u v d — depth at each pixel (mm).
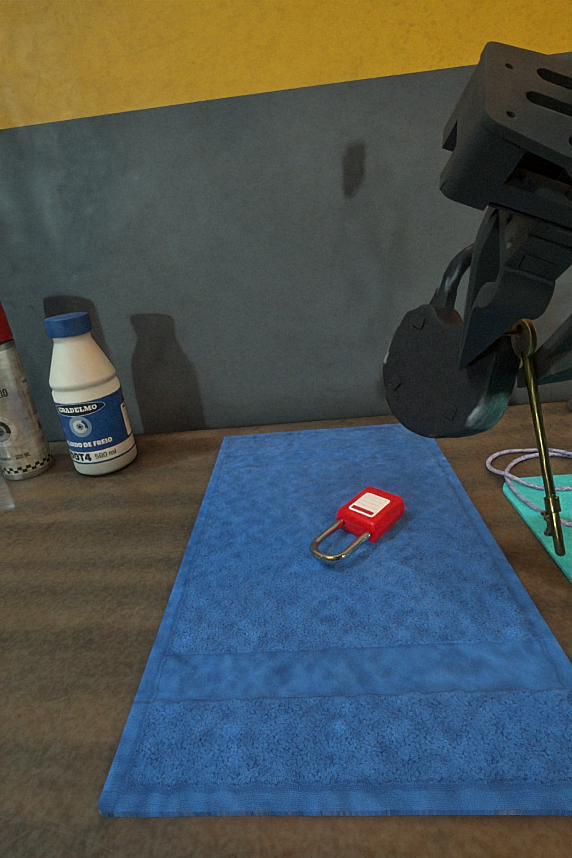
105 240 526
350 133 473
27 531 423
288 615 295
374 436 523
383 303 542
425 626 275
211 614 302
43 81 465
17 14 443
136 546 386
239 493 440
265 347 570
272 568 338
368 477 442
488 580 304
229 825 195
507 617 274
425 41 439
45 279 546
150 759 220
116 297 552
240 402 601
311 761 212
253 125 474
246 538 374
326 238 516
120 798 206
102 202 509
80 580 353
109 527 416
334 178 491
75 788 215
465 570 314
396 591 304
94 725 243
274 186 496
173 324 563
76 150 489
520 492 394
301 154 483
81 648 292
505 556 328
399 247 516
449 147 147
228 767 213
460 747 210
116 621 310
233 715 236
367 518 348
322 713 232
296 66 451
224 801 200
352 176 489
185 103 468
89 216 516
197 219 513
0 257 538
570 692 228
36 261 538
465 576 309
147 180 499
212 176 495
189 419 614
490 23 432
